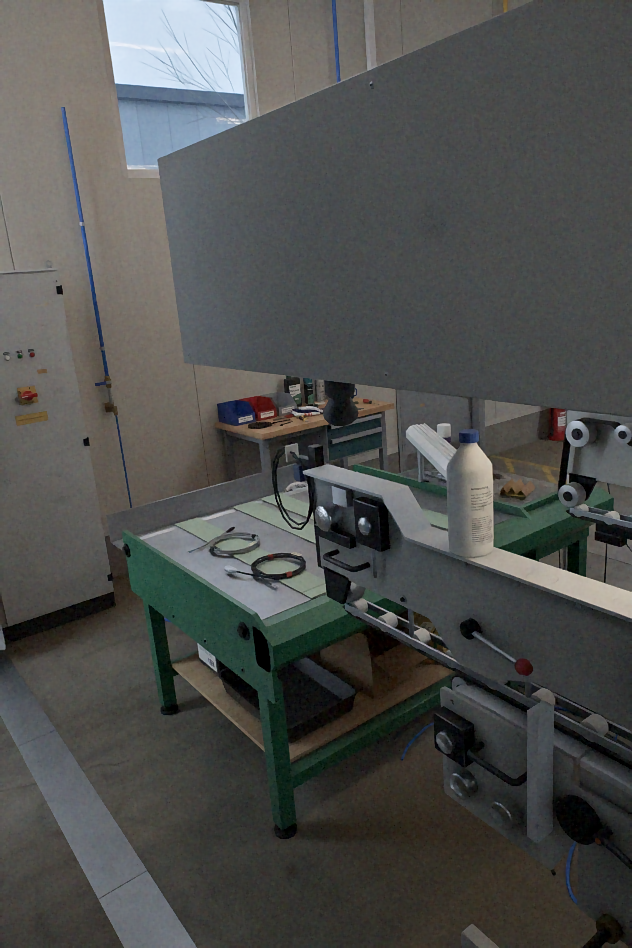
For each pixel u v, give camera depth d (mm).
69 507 3818
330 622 2138
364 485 1626
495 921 1977
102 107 3987
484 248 790
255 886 2154
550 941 1908
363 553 1708
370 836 2304
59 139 3884
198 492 3465
